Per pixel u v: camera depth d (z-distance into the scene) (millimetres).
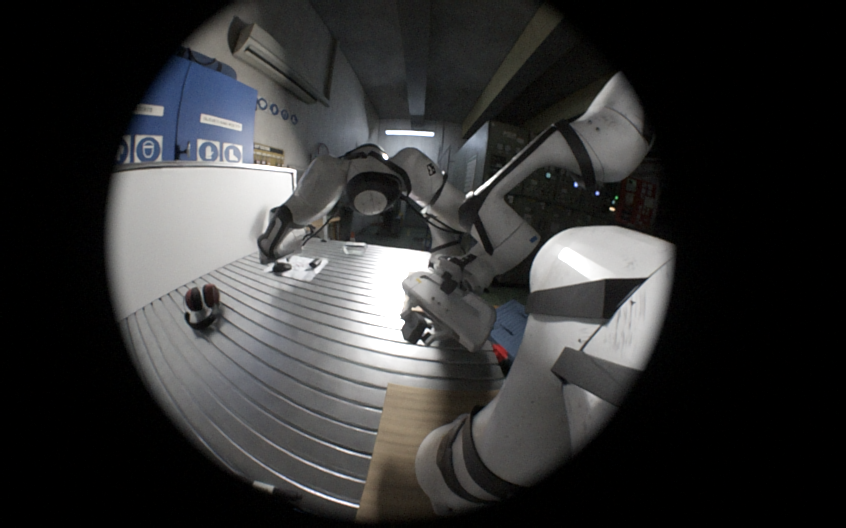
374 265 839
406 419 196
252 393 189
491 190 239
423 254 1038
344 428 178
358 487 82
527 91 2160
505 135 1529
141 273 207
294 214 347
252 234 798
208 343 246
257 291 504
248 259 732
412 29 1123
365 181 267
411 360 336
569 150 126
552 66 1204
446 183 367
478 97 3006
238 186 657
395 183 298
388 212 4314
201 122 389
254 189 766
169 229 334
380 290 618
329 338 378
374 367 317
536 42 771
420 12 846
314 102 1667
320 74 1680
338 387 256
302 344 345
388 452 139
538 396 56
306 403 209
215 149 514
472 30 1200
